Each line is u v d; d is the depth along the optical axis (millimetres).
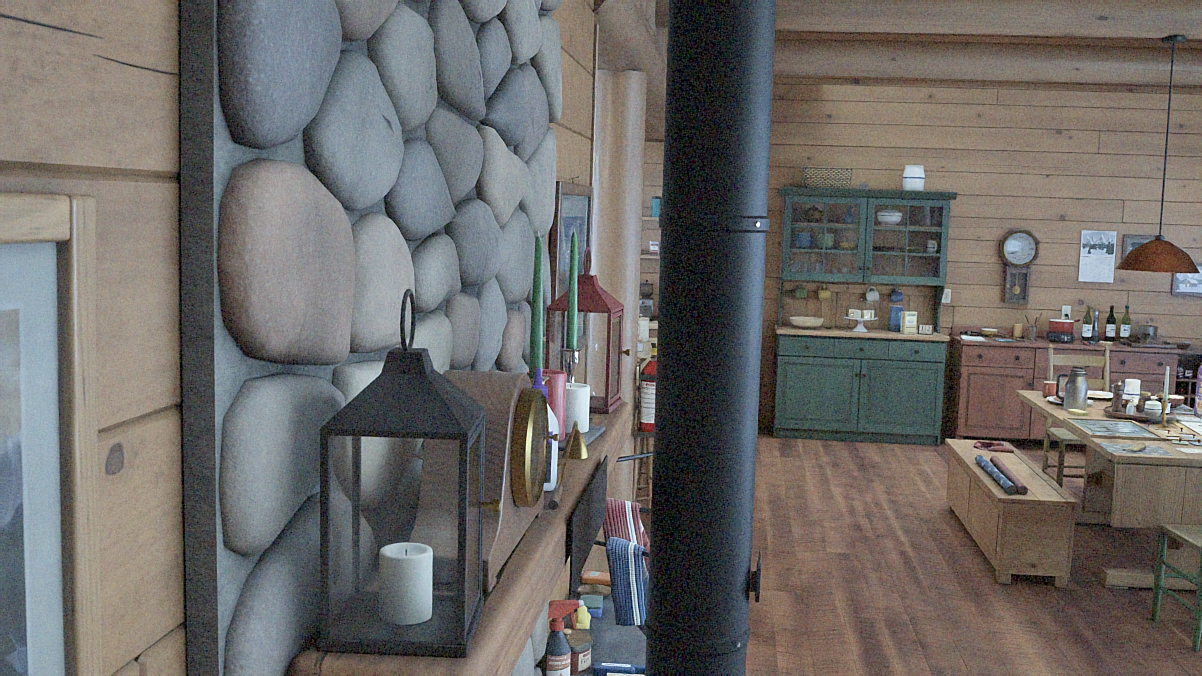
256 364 1001
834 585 5698
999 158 9369
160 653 907
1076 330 9416
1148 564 6154
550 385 1928
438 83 1534
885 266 9564
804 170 9288
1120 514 5322
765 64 1577
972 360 9100
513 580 1243
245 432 944
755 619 5192
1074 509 5679
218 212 914
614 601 2503
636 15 3994
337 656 1018
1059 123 9279
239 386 968
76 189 766
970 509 6494
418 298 1451
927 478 8094
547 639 2653
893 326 9396
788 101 9537
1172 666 4722
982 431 9150
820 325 9404
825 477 8046
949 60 8079
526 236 2121
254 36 901
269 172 946
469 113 1708
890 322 9410
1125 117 9207
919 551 6314
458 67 1565
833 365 9269
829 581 5759
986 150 9378
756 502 7301
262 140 946
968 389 9138
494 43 1802
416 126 1421
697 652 1637
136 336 854
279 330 973
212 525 934
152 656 894
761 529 6680
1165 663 4754
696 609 1634
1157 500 5294
